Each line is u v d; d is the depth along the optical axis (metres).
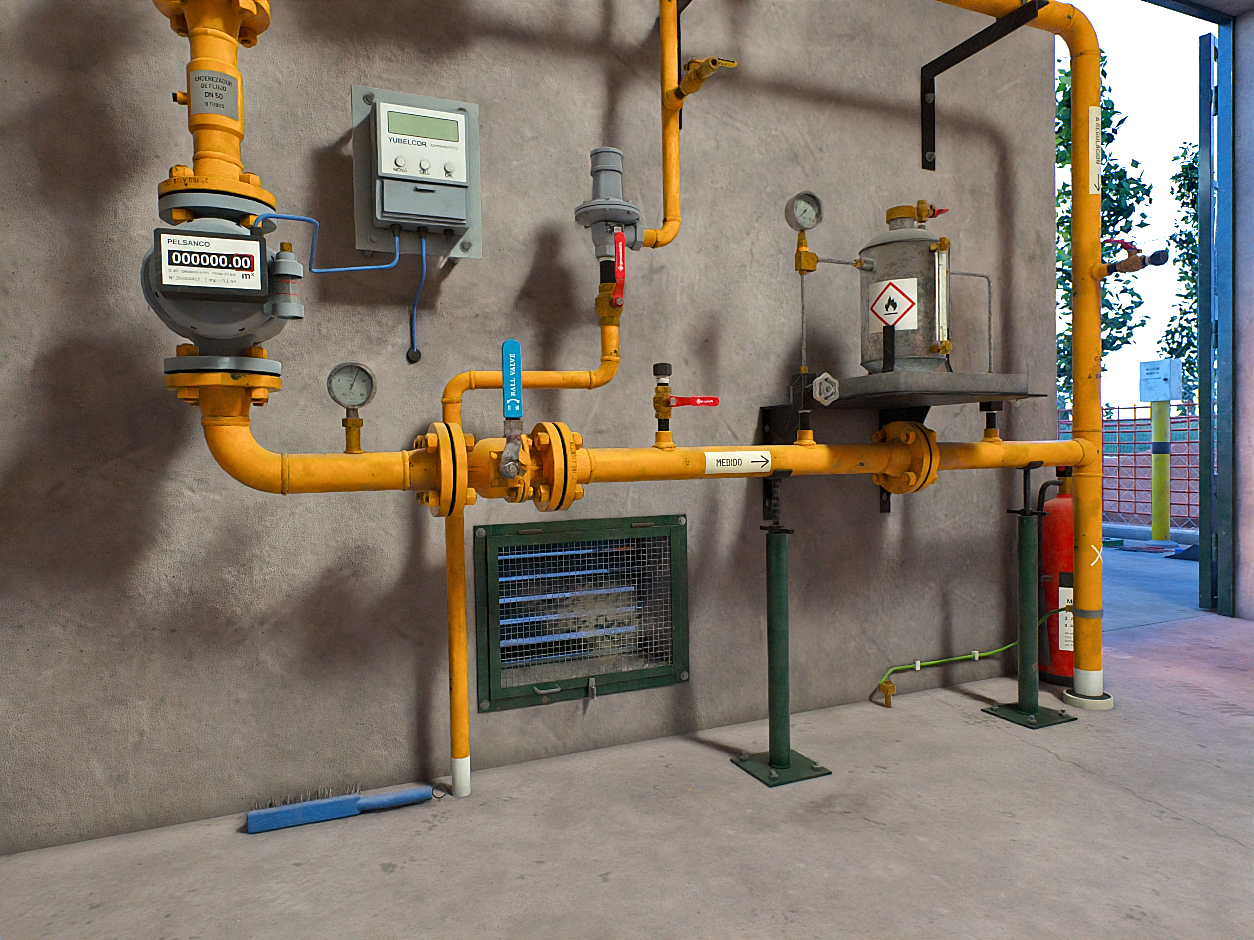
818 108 1.865
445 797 1.447
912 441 1.605
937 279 1.553
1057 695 1.963
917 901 1.087
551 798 1.434
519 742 1.600
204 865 1.221
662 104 1.537
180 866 1.219
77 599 1.298
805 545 1.871
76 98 1.286
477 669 1.560
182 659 1.359
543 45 1.596
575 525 1.636
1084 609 1.874
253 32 1.192
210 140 1.117
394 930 1.044
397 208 1.330
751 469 1.483
